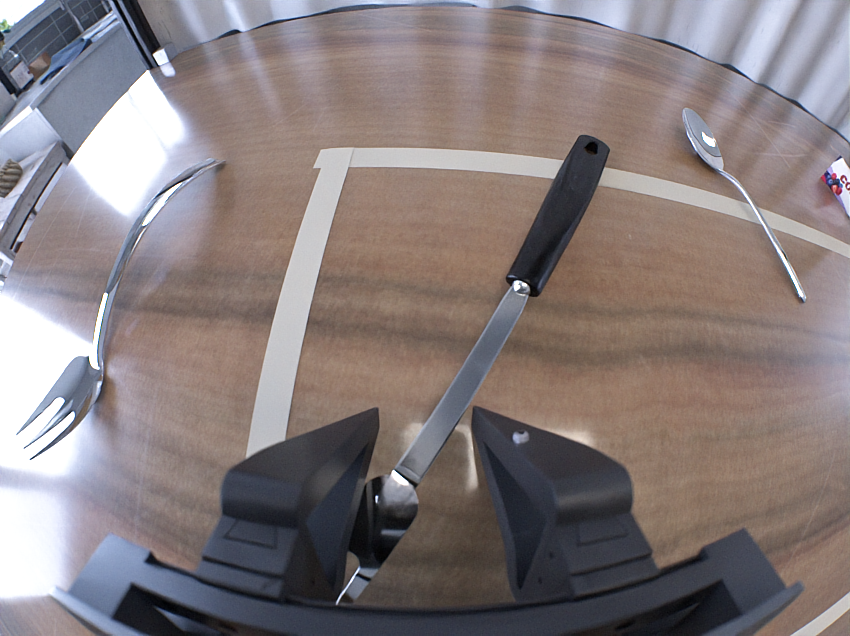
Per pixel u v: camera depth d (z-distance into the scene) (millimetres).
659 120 225
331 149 219
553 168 200
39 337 179
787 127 241
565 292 166
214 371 160
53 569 104
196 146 243
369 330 164
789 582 80
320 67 276
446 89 243
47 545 111
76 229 224
